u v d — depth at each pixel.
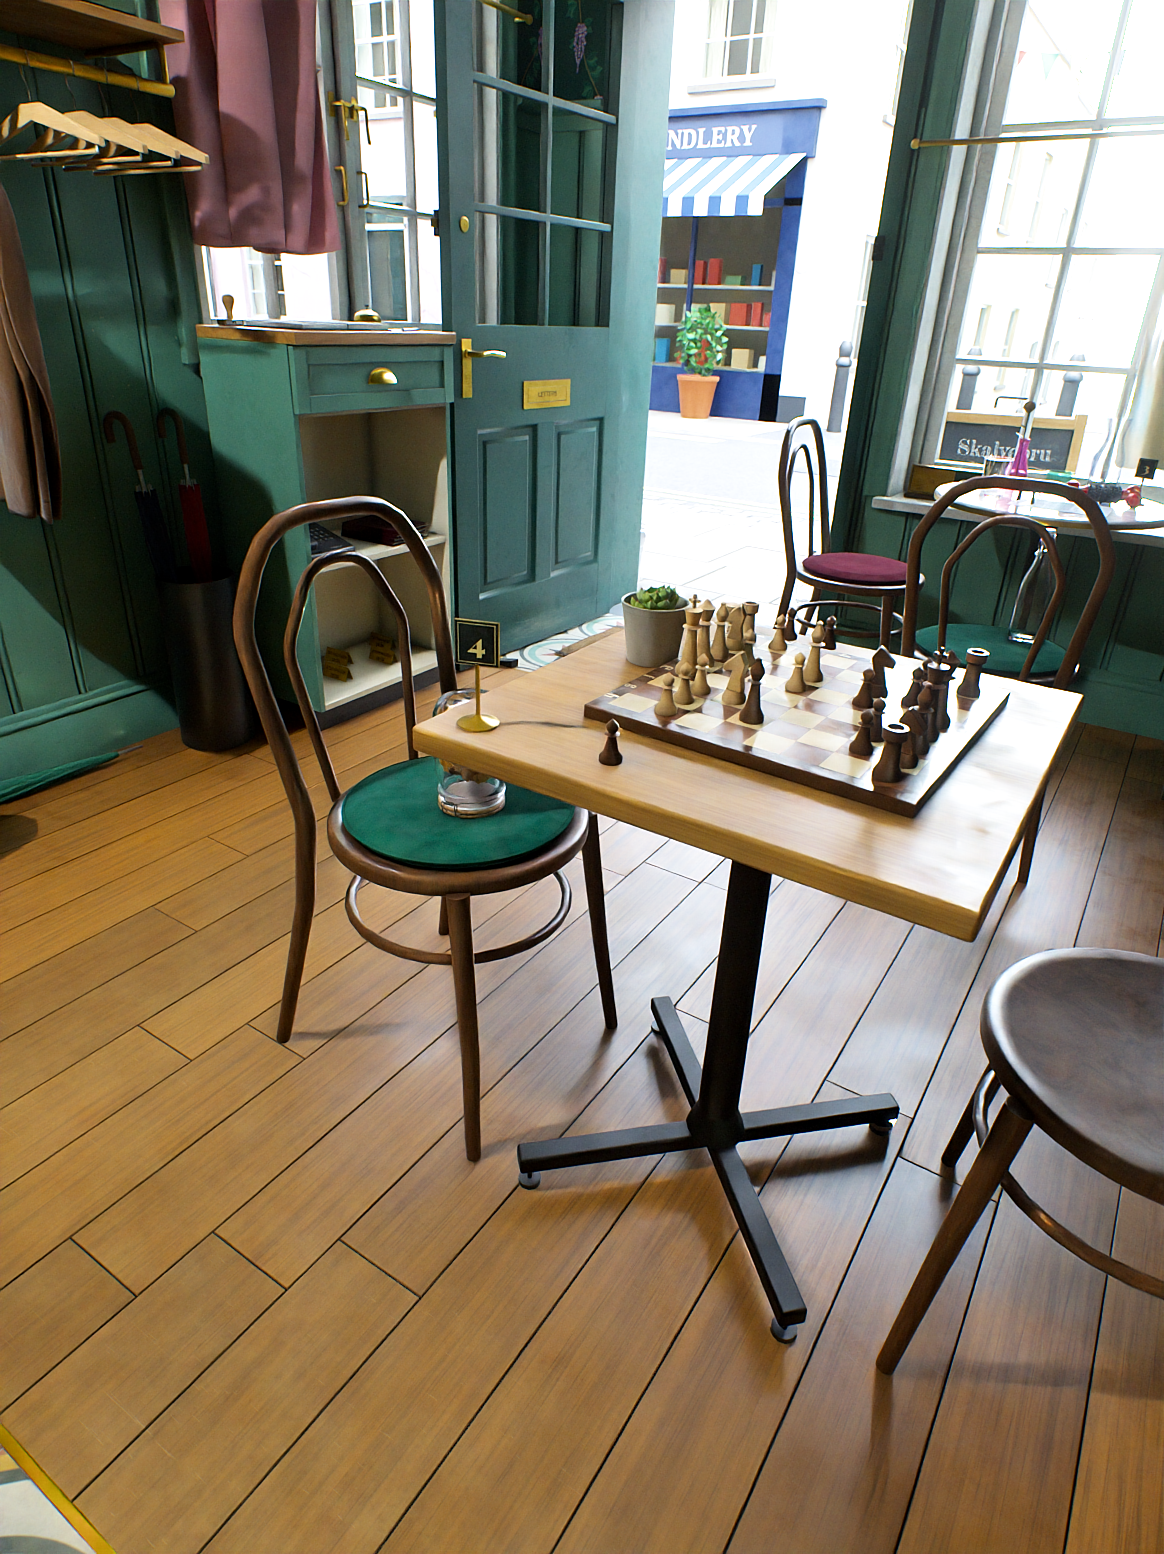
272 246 2.448
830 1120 1.426
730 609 1.311
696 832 0.852
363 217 2.931
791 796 0.898
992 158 2.825
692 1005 1.737
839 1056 1.636
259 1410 1.076
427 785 1.451
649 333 3.708
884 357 3.031
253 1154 1.397
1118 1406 1.118
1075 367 2.904
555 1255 1.267
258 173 2.345
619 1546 0.971
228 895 1.998
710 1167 1.408
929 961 1.886
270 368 2.317
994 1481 1.039
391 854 1.285
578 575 3.677
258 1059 1.571
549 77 2.802
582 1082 1.553
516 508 3.255
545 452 3.288
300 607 1.358
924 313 2.927
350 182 2.830
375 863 1.289
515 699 1.093
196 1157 1.388
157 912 1.932
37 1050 1.571
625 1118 1.487
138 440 2.437
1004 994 1.088
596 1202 1.345
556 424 3.309
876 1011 1.743
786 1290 1.168
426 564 1.528
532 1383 1.115
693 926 1.961
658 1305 1.209
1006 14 2.694
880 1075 1.595
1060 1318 1.214
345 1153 1.405
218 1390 1.094
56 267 2.159
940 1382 1.135
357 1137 1.433
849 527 3.258
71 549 2.368
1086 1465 1.058
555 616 3.629
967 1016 1.739
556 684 1.142
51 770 2.386
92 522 2.394
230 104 2.249
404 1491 1.009
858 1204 1.359
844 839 0.828
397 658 3.080
